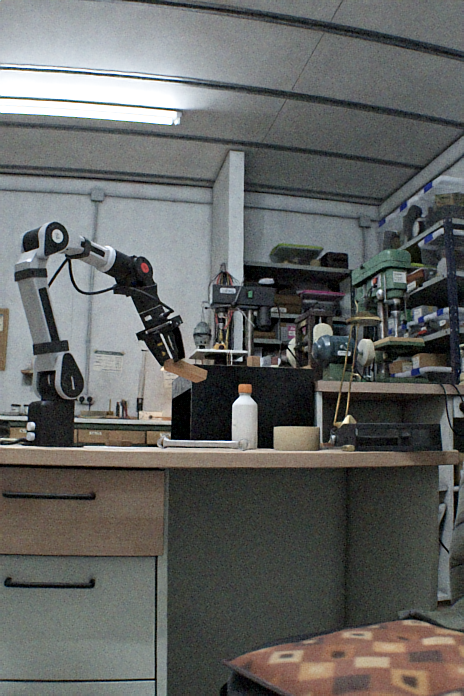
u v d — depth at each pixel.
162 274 4.513
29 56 2.946
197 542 1.475
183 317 4.501
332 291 4.768
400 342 2.362
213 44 2.894
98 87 3.277
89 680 0.983
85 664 0.978
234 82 3.242
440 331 3.245
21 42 2.822
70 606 0.988
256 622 1.476
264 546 1.508
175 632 1.431
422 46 2.856
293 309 4.345
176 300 4.508
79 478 1.005
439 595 2.194
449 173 3.884
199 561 1.469
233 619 1.465
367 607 1.398
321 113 3.557
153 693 0.994
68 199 4.442
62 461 0.968
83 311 4.351
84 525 0.996
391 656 0.678
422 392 2.261
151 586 1.022
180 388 2.423
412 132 3.735
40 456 0.962
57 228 1.135
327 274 4.607
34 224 4.361
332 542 1.547
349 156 4.144
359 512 1.486
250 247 4.690
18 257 1.157
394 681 0.600
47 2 2.532
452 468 2.266
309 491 1.553
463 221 3.228
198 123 3.707
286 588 1.504
